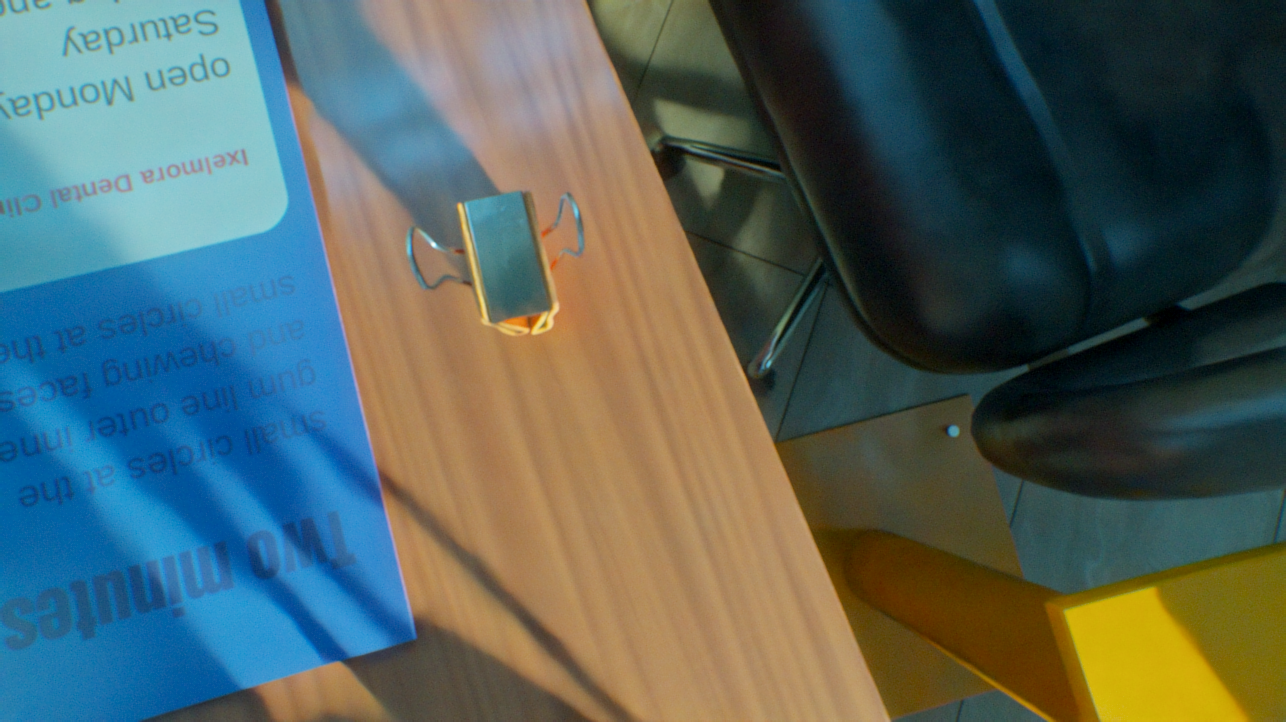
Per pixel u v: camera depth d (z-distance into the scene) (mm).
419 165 166
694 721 156
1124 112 407
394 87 168
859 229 440
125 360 153
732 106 967
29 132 157
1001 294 401
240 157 158
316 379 153
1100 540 934
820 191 464
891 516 903
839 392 931
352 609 149
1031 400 379
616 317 165
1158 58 415
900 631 887
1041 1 415
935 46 407
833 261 489
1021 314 405
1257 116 415
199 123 158
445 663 153
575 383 163
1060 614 286
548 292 143
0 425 151
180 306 154
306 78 166
